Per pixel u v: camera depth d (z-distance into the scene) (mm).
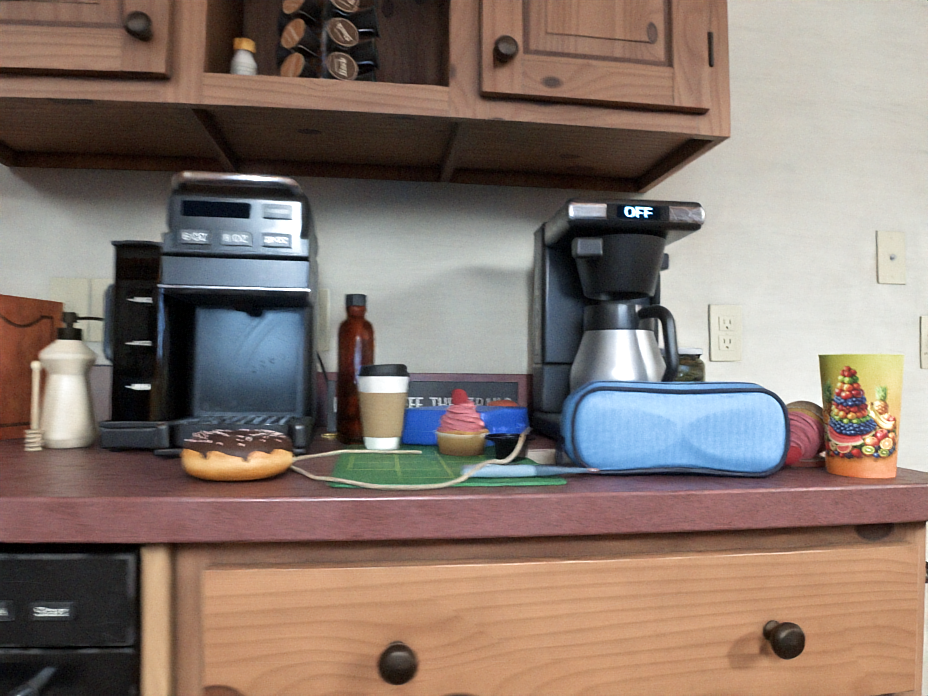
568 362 1001
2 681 491
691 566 574
